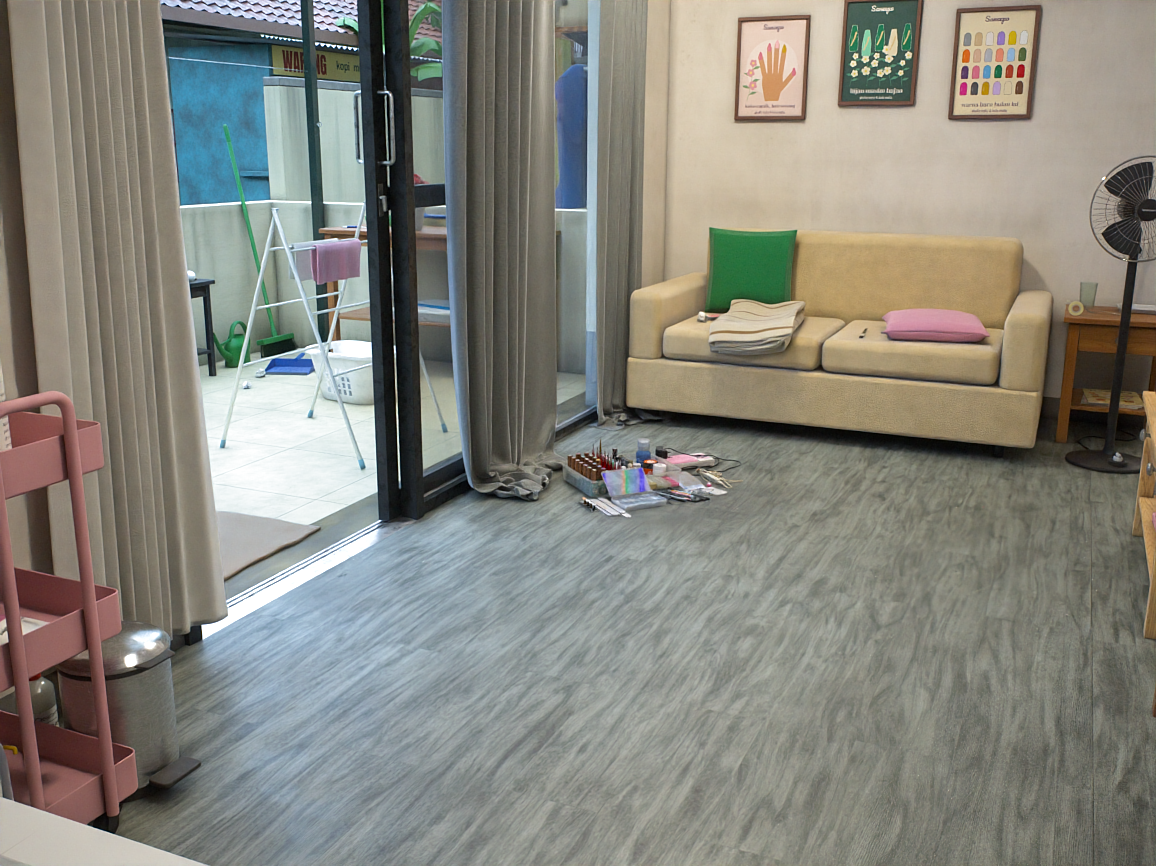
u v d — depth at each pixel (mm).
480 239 3592
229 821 1989
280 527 3488
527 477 3910
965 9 4721
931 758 2205
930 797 2073
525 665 2591
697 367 4670
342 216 6283
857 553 3315
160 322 2407
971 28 4736
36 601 1966
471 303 3655
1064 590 3045
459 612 2883
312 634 2749
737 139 5253
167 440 2480
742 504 3762
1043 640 2736
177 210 2387
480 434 3776
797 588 3050
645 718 2354
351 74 10556
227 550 3298
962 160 4875
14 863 409
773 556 3287
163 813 2012
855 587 3059
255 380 5699
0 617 1805
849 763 2186
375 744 2246
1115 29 4530
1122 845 1933
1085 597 2999
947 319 4374
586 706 2403
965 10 4722
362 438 4585
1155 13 4461
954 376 4263
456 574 3138
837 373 4471
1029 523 3587
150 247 2367
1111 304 4764
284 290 6565
